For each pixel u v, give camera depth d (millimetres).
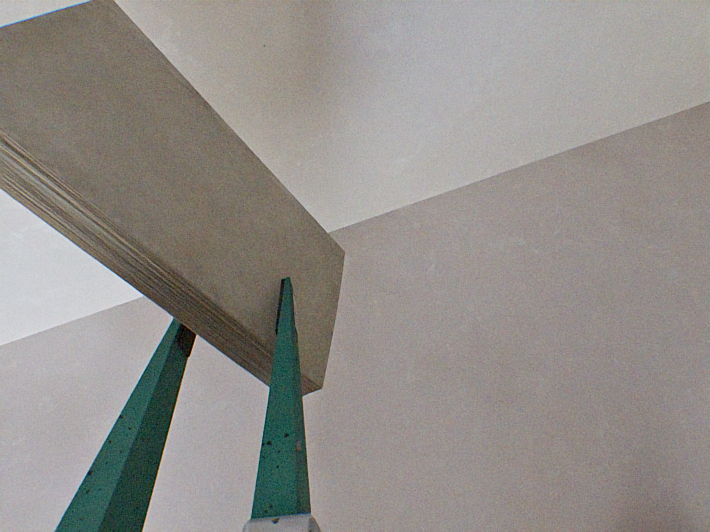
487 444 496
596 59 586
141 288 171
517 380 534
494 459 487
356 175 576
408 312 582
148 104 188
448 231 652
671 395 524
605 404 519
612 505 463
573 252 632
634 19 555
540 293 597
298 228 247
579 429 504
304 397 524
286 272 219
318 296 233
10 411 515
